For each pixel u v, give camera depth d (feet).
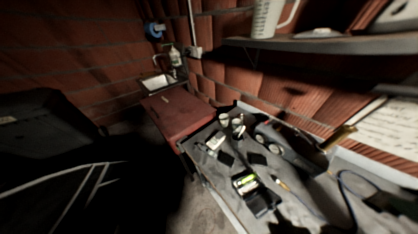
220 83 3.463
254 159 1.891
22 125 3.787
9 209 2.227
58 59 4.816
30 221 2.058
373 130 1.600
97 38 5.132
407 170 1.634
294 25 1.647
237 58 2.590
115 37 5.434
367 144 1.708
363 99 1.529
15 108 3.557
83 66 5.242
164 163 4.969
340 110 1.719
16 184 4.939
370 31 1.045
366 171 1.776
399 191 1.617
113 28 5.285
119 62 5.901
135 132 6.531
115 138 6.284
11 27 4.166
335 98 1.692
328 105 1.783
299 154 1.657
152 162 5.046
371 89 1.123
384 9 0.988
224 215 3.556
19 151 4.077
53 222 1.936
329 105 1.775
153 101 3.536
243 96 2.998
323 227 1.359
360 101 1.553
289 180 1.698
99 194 2.195
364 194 1.579
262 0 1.351
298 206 1.482
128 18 5.439
